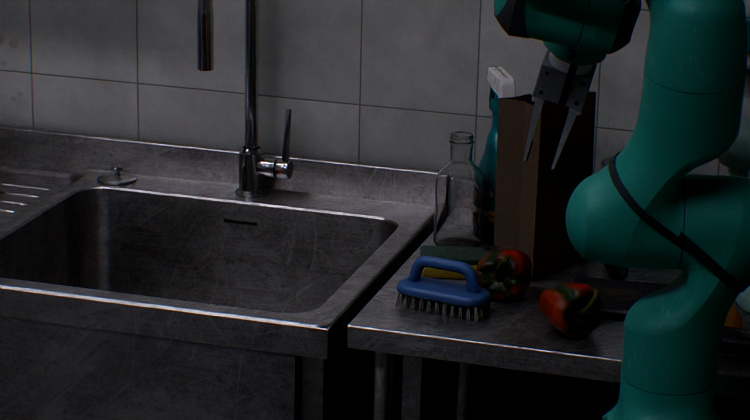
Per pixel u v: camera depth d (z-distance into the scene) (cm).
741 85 215.8
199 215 336.8
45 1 345.2
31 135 351.6
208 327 283.1
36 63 349.1
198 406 287.9
